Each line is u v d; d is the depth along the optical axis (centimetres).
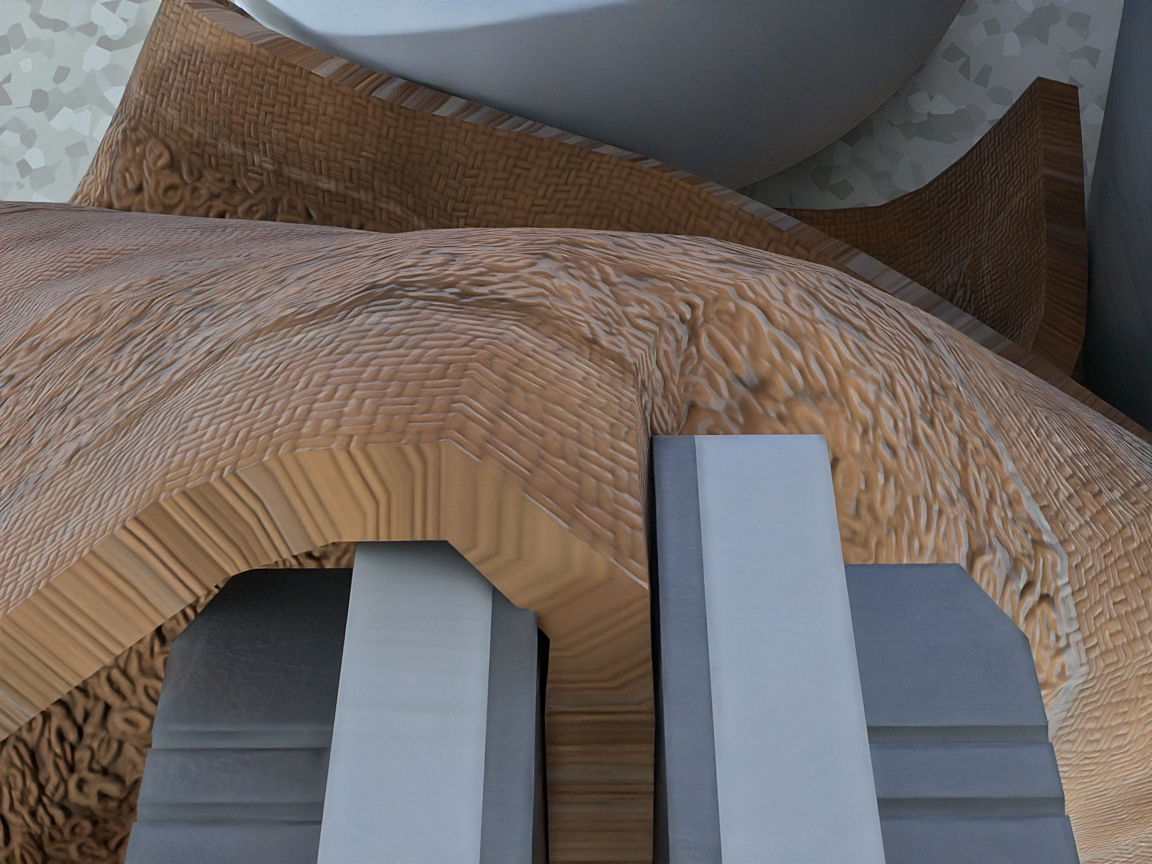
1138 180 20.2
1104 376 24.5
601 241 12.5
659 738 10.4
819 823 9.1
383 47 22.0
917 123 26.9
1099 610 14.1
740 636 10.0
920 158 26.8
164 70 23.0
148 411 11.6
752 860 9.0
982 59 27.0
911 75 27.0
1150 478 15.1
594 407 10.7
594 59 21.4
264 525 10.5
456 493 10.1
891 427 12.7
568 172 21.7
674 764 9.4
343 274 12.4
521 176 21.8
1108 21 27.0
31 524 11.6
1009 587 13.4
